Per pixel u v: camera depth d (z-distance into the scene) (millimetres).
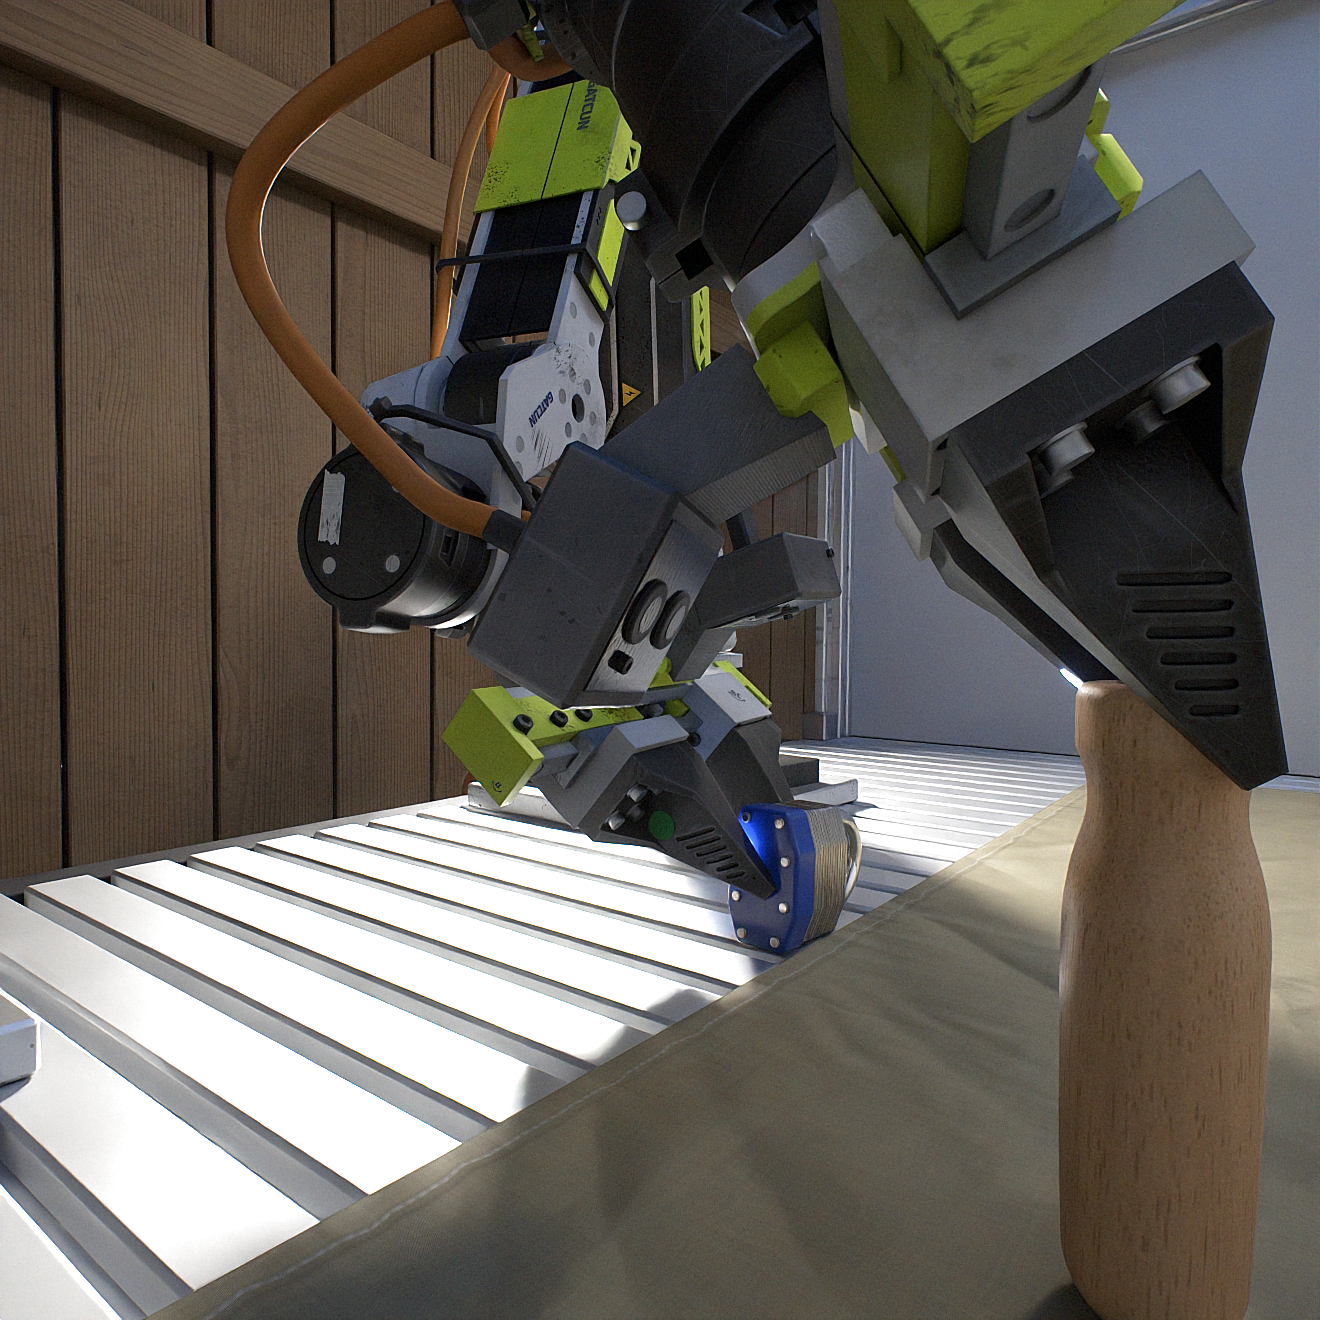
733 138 145
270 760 1039
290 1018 263
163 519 939
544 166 425
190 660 965
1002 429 107
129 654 917
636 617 156
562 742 305
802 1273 160
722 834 313
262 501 1022
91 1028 262
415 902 373
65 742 881
